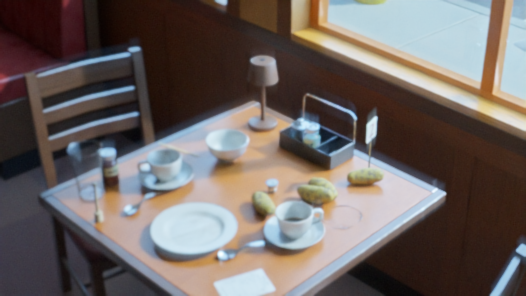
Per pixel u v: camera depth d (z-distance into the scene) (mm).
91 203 1900
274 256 1827
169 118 3312
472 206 2492
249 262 1795
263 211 1933
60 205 1873
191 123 3231
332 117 2722
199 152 2177
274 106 2881
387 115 2566
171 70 3191
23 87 3072
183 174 2053
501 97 2399
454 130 2427
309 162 2209
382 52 2609
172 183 2013
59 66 3190
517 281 1849
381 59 2589
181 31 3064
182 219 1885
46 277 2679
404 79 2478
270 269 1784
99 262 2197
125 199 1936
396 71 2522
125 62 2483
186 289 1683
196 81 3113
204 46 3008
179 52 3118
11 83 3017
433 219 2609
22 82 3060
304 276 1780
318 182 2066
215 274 1741
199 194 2002
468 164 2440
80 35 3228
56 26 3157
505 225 2441
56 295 2610
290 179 2121
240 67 2917
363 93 2595
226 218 1898
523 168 2326
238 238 1867
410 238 2702
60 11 3117
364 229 1968
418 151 2545
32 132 3175
